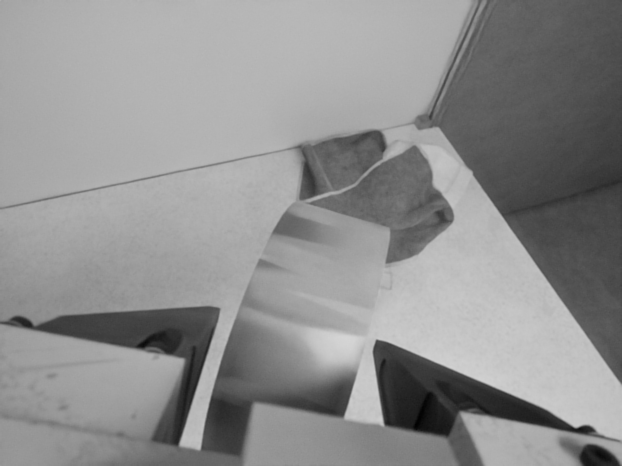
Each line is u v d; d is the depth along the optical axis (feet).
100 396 0.228
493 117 3.832
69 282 1.720
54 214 1.882
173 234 1.880
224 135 1.981
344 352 0.410
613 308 5.183
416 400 0.353
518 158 4.649
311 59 1.801
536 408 0.348
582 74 3.767
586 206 6.023
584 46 3.453
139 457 0.196
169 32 1.496
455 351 1.707
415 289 1.840
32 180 1.811
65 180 1.872
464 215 2.079
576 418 1.609
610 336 4.980
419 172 2.078
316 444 0.183
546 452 0.266
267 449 0.175
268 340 0.416
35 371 0.234
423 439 0.200
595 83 3.959
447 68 2.115
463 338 1.740
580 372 1.706
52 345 0.255
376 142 2.128
